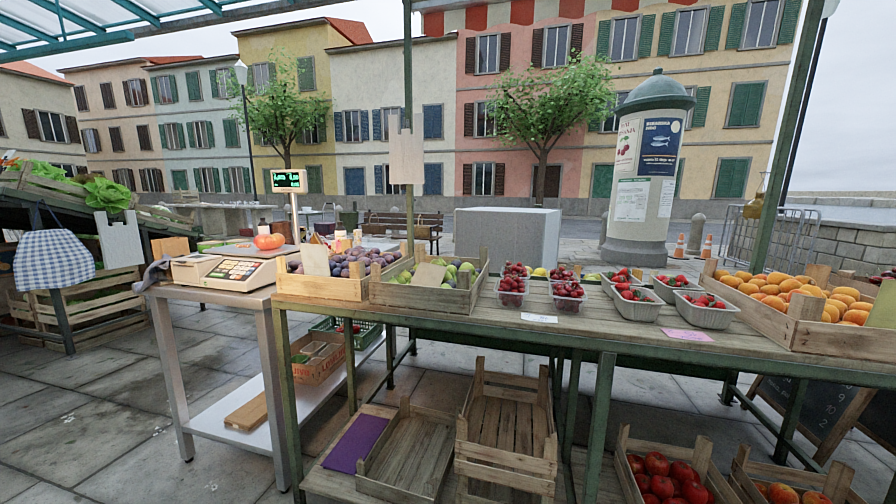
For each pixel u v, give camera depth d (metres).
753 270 1.658
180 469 1.343
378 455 1.239
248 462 1.379
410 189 2.086
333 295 0.919
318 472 1.168
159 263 1.130
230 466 1.359
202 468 1.348
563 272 1.003
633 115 4.852
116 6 3.996
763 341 0.684
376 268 0.866
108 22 4.321
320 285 0.923
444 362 2.195
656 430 1.581
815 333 0.620
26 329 2.250
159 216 2.763
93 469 1.340
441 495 1.083
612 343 0.722
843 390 1.298
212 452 1.430
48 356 2.237
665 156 4.729
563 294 0.813
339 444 1.281
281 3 3.657
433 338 2.234
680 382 1.982
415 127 1.950
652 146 4.736
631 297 0.800
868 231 3.455
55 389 1.871
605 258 5.473
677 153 4.784
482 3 1.882
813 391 1.410
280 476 1.212
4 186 1.965
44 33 4.571
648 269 4.884
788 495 0.985
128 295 2.563
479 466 0.924
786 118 1.506
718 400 1.813
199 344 2.425
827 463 1.395
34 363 2.147
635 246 5.081
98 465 1.359
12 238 7.455
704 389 1.914
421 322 0.849
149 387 1.896
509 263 1.090
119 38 2.422
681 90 4.594
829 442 1.288
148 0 3.860
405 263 1.131
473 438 1.086
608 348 0.727
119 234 2.361
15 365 2.121
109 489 1.251
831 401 1.329
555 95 12.238
